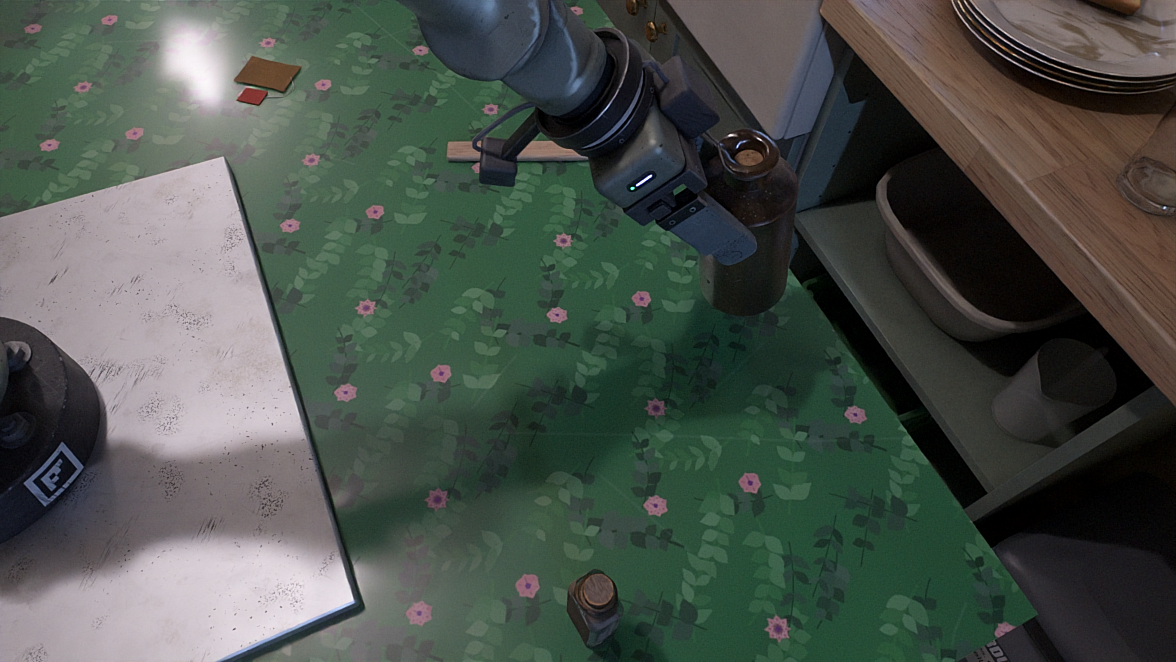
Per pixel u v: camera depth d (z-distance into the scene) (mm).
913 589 537
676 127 439
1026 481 834
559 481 566
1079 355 1008
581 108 404
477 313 639
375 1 845
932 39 731
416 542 537
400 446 574
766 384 617
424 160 725
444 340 624
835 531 556
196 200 668
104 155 709
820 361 631
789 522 558
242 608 495
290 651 496
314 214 685
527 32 352
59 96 746
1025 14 718
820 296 1343
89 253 633
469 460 571
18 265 624
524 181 718
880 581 539
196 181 679
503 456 574
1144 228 618
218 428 559
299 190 699
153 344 592
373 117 752
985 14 686
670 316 647
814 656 510
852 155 1048
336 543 519
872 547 551
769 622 520
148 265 630
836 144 1007
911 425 1218
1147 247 607
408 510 549
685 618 519
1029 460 925
